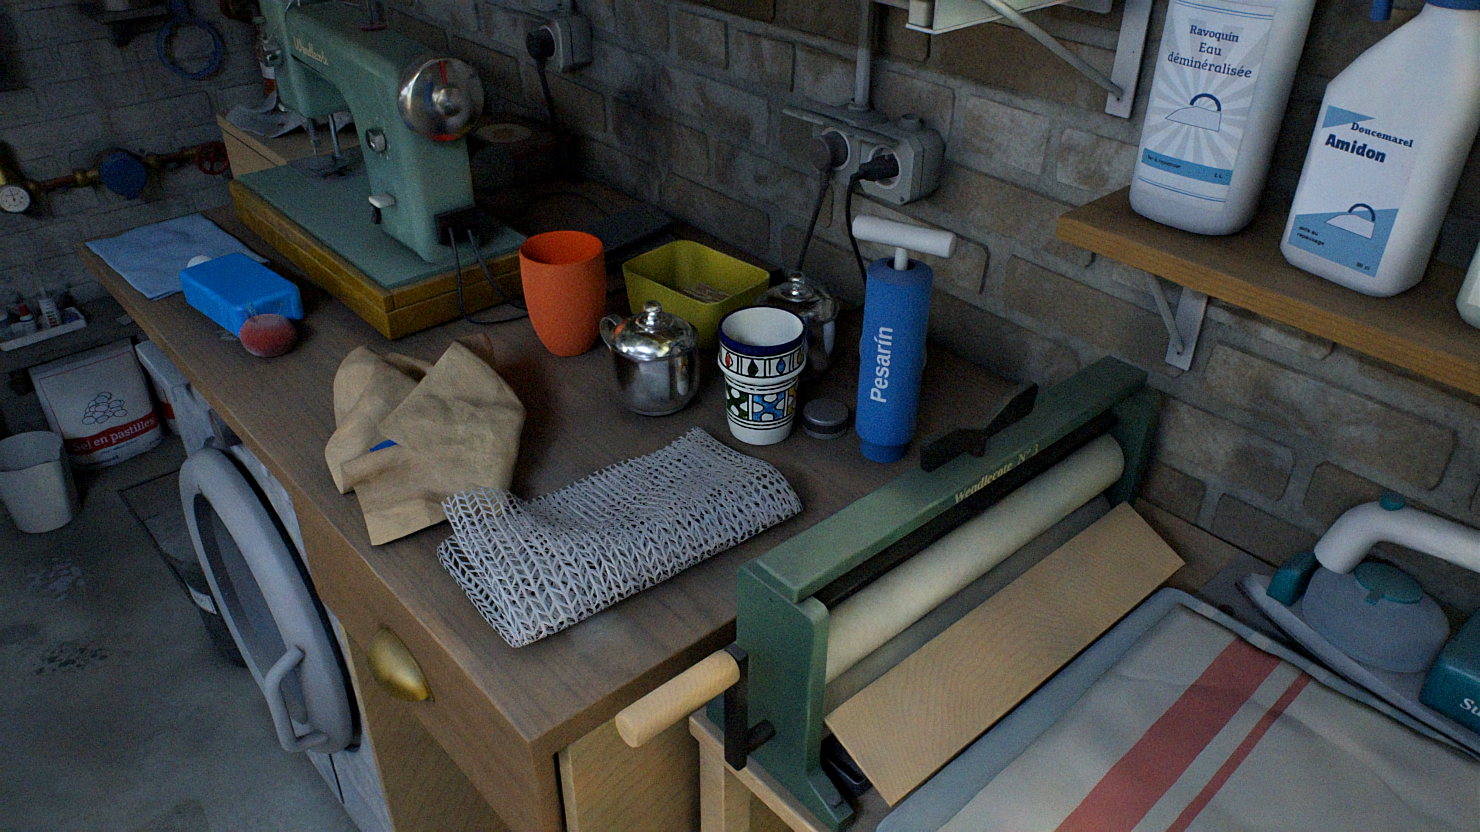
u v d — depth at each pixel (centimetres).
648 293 123.8
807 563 70.0
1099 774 74.1
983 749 76.4
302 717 151.8
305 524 108.3
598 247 118.3
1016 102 106.9
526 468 103.6
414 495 99.1
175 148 255.2
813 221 125.7
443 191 122.2
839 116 117.6
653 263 129.8
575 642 84.6
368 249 128.3
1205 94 78.7
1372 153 72.1
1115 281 105.7
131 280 134.7
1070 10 98.9
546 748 78.1
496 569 85.3
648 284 123.0
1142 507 106.2
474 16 177.5
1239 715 78.7
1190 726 77.7
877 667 79.3
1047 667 82.0
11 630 210.6
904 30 113.7
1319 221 76.4
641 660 83.1
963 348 123.1
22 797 179.0
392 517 96.0
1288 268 79.2
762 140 136.2
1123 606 87.7
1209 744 76.4
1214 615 87.9
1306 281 77.5
